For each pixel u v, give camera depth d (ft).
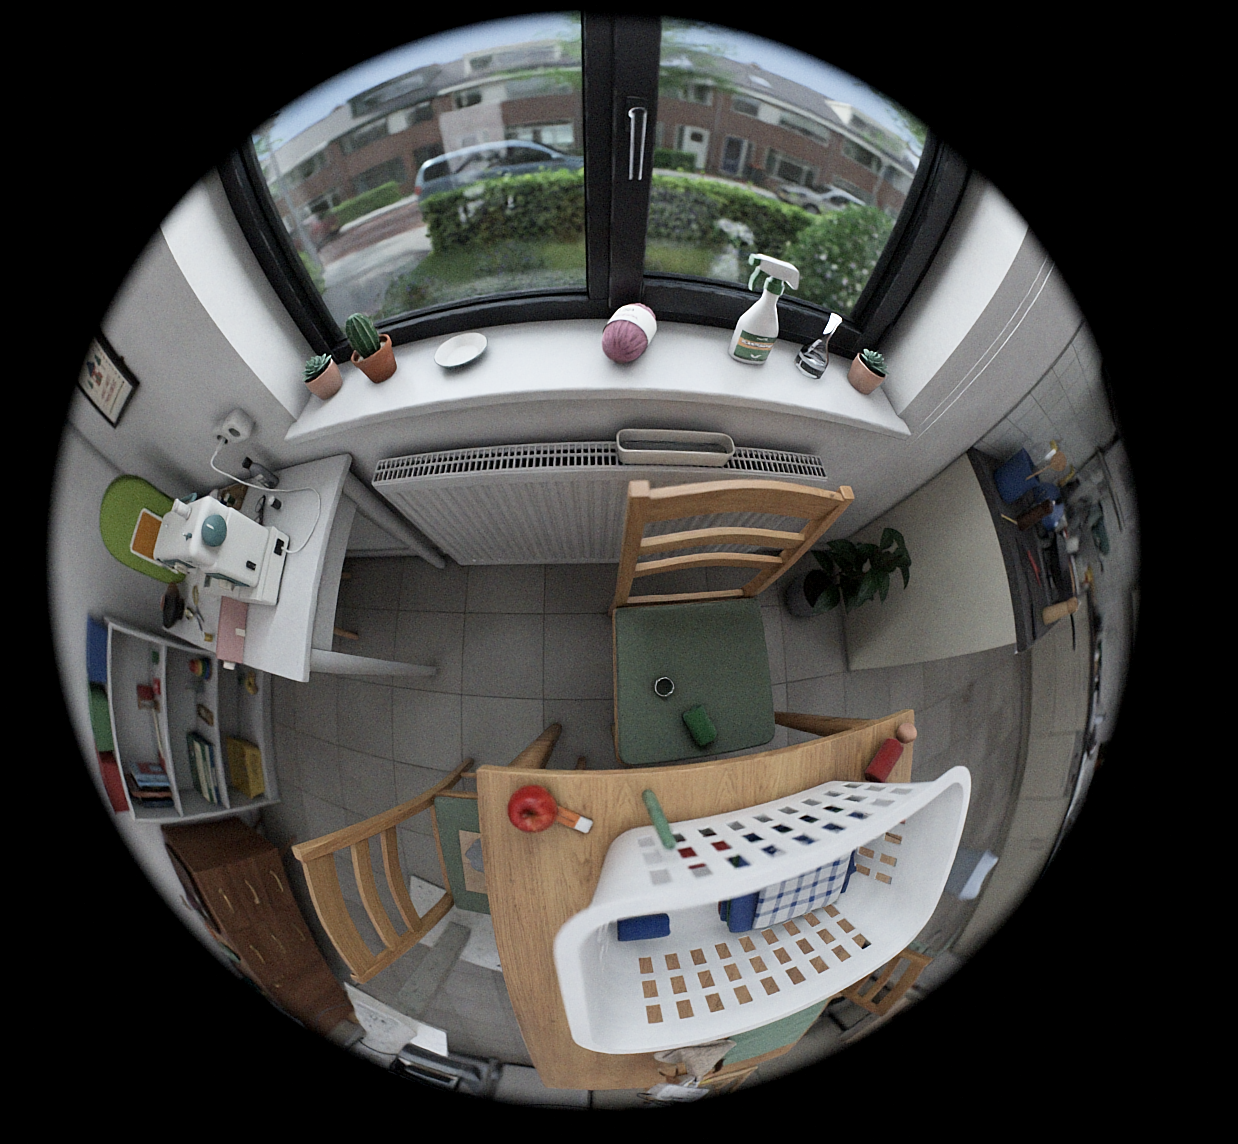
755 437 2.231
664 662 2.549
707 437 2.079
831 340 1.712
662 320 1.883
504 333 1.858
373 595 4.304
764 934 1.028
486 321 1.841
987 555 1.641
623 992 0.650
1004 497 1.466
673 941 1.036
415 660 4.020
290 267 0.973
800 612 3.924
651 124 0.562
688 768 1.511
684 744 2.333
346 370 1.853
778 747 3.608
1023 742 2.496
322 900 0.755
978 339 0.757
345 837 1.185
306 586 1.815
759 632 2.609
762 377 1.726
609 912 0.596
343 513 2.315
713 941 0.967
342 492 2.283
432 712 3.803
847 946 0.509
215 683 2.479
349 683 3.873
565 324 1.875
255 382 1.234
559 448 2.209
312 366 1.496
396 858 1.559
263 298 0.963
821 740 1.537
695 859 0.909
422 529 2.992
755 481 1.490
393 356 1.699
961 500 1.957
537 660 4.048
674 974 0.755
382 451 2.257
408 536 3.410
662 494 1.462
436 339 1.882
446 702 3.854
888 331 1.424
